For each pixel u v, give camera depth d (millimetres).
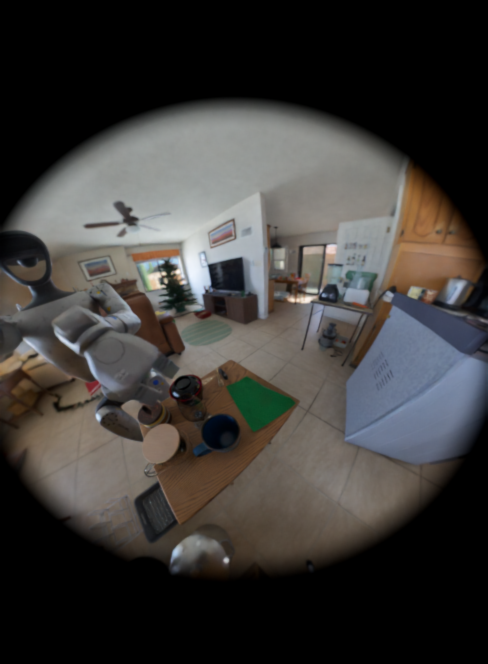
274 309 3135
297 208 1736
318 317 2490
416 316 329
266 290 2304
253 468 591
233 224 1882
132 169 583
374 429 434
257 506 410
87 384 1262
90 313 123
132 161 505
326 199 1312
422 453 295
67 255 1660
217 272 2612
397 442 372
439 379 207
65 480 384
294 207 1708
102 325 127
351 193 1033
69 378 1242
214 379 507
